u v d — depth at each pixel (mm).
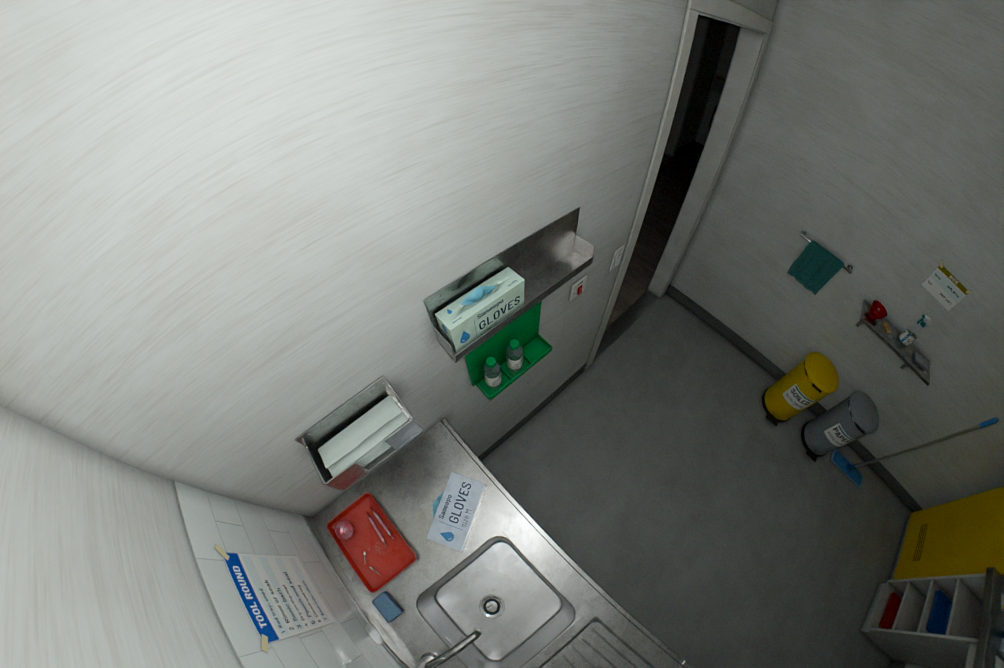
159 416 371
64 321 194
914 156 781
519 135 588
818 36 837
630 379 2228
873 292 1282
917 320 1088
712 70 3414
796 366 1787
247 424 536
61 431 220
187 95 206
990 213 557
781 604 1261
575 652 715
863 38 679
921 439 1223
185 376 385
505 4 377
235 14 186
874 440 1577
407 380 856
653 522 1674
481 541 921
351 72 324
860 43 704
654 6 543
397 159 457
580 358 1996
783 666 1012
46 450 183
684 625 1300
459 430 1354
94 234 195
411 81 385
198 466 482
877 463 1591
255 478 632
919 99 629
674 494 1761
